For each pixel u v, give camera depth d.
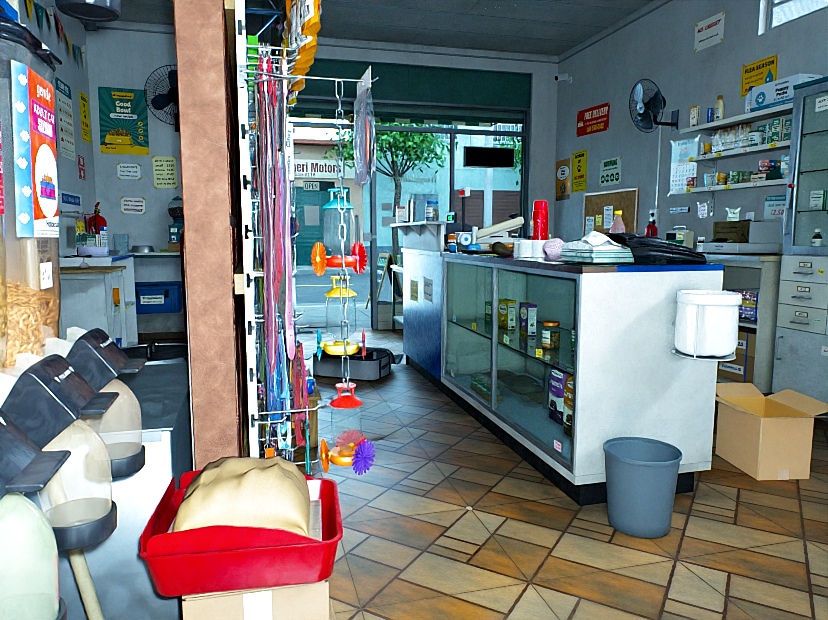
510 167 6.683
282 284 1.431
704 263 2.256
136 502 1.338
